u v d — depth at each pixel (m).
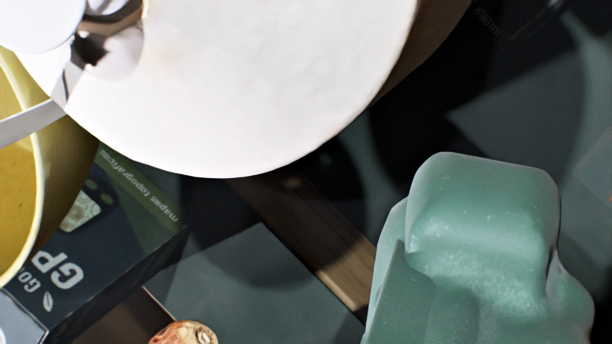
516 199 0.106
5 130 0.260
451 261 0.105
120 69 0.226
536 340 0.100
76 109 0.258
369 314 0.119
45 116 0.276
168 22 0.214
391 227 0.113
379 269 0.115
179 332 0.378
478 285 0.105
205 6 0.214
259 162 0.248
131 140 0.255
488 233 0.104
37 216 0.313
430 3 0.236
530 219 0.105
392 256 0.109
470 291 0.104
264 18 0.218
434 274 0.105
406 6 0.226
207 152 0.248
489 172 0.110
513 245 0.104
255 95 0.230
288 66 0.226
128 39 0.217
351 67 0.230
